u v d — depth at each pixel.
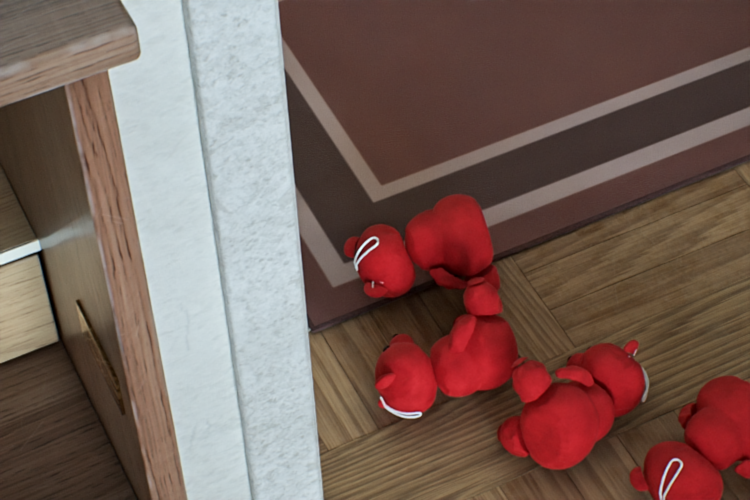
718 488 1.891
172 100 1.395
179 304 1.554
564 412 1.908
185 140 1.429
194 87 1.390
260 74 1.394
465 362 1.991
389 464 1.998
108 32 0.772
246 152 1.443
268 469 1.742
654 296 2.137
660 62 2.379
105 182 0.848
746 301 2.127
